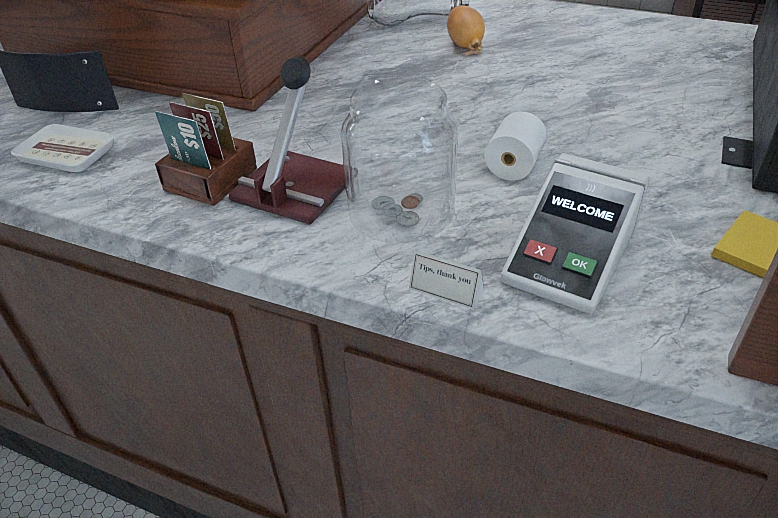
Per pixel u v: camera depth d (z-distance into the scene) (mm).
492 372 658
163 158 705
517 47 972
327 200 678
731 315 553
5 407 1355
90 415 1193
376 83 899
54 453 1425
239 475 1092
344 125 816
